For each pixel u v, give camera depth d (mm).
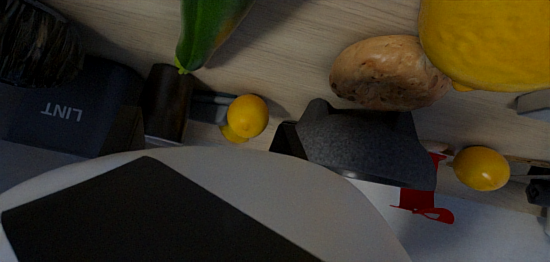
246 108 294
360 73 157
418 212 354
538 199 445
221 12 105
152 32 215
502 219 556
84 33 251
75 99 307
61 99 305
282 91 294
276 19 158
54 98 304
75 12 210
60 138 299
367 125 240
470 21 58
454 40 64
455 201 550
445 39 66
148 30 213
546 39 51
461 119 257
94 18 213
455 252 539
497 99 198
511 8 51
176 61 219
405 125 247
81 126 304
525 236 557
